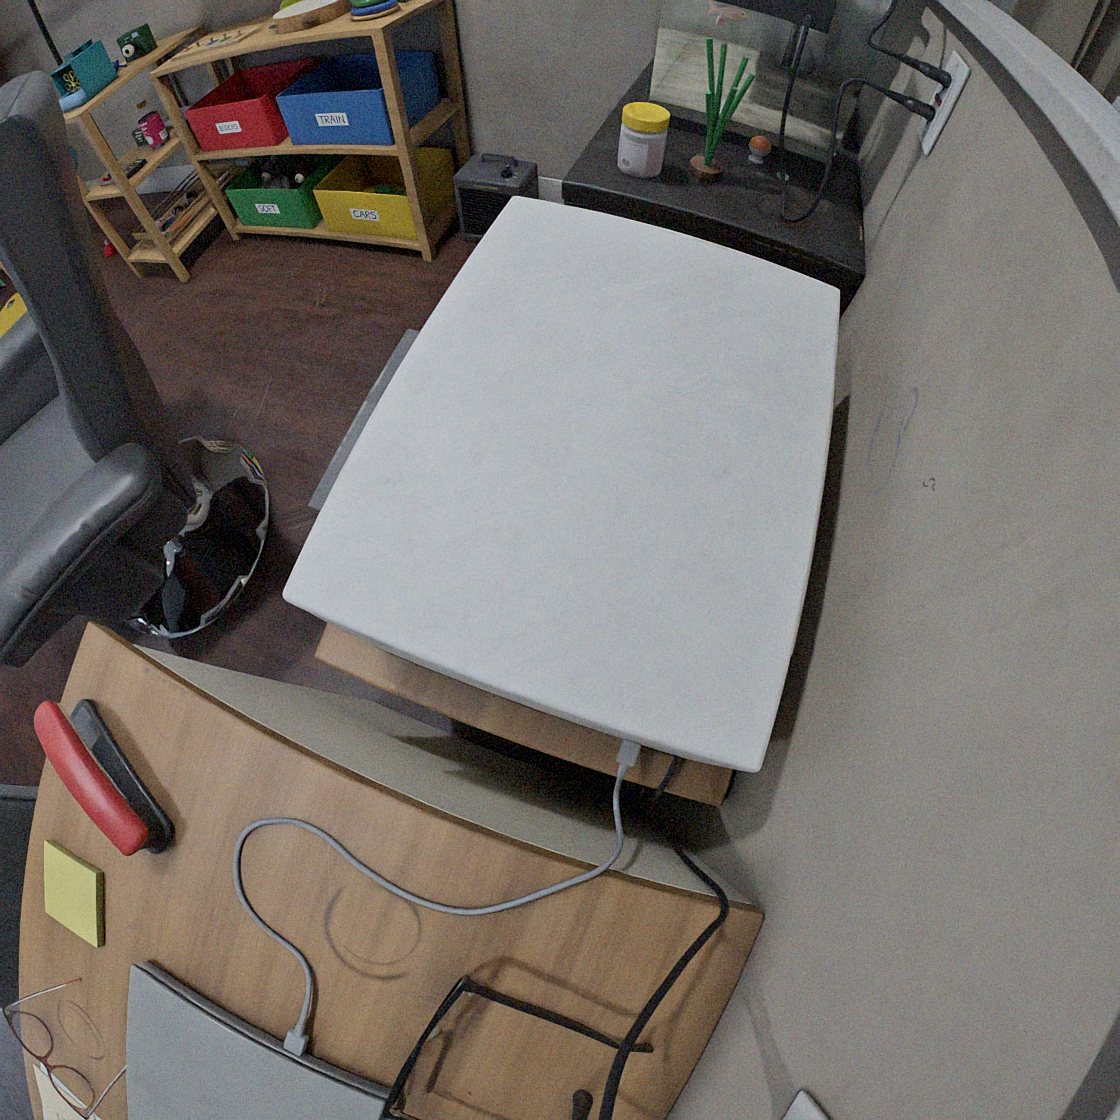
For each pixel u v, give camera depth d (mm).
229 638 1100
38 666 1056
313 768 338
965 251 288
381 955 296
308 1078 237
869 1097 123
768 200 554
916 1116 94
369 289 1418
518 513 338
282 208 1370
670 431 357
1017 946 109
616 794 413
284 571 1151
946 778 199
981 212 262
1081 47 326
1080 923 88
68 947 267
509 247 414
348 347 1348
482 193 1309
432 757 606
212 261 1504
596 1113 253
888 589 325
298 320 1388
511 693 308
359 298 1408
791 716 417
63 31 748
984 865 149
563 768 1027
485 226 1406
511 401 364
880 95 520
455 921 306
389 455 351
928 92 349
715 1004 284
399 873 316
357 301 1404
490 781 590
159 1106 203
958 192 298
